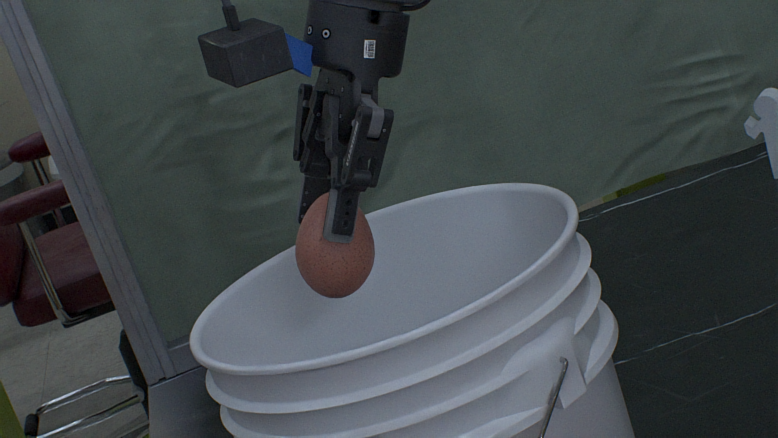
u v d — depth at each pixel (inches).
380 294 62.59
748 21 100.50
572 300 54.11
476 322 51.59
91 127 97.37
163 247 99.64
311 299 61.86
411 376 51.46
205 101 97.71
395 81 99.06
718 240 90.55
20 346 214.56
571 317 53.95
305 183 57.44
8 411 112.81
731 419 72.96
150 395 97.65
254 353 60.16
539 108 100.08
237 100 97.61
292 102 98.88
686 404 75.49
